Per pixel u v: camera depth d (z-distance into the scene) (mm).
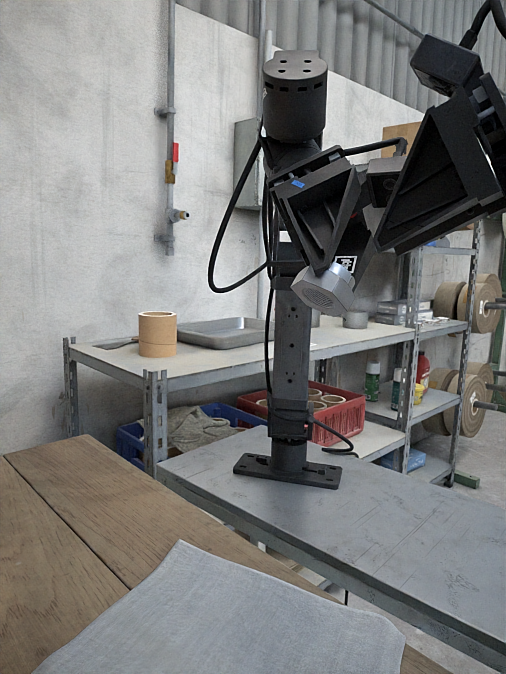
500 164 302
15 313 1290
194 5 1526
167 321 1198
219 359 1206
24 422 1349
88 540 582
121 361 1153
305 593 502
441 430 2762
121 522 623
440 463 2522
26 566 528
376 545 661
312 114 442
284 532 691
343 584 631
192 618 463
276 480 841
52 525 610
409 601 566
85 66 1318
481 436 3235
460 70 314
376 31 2212
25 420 1350
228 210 516
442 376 2758
